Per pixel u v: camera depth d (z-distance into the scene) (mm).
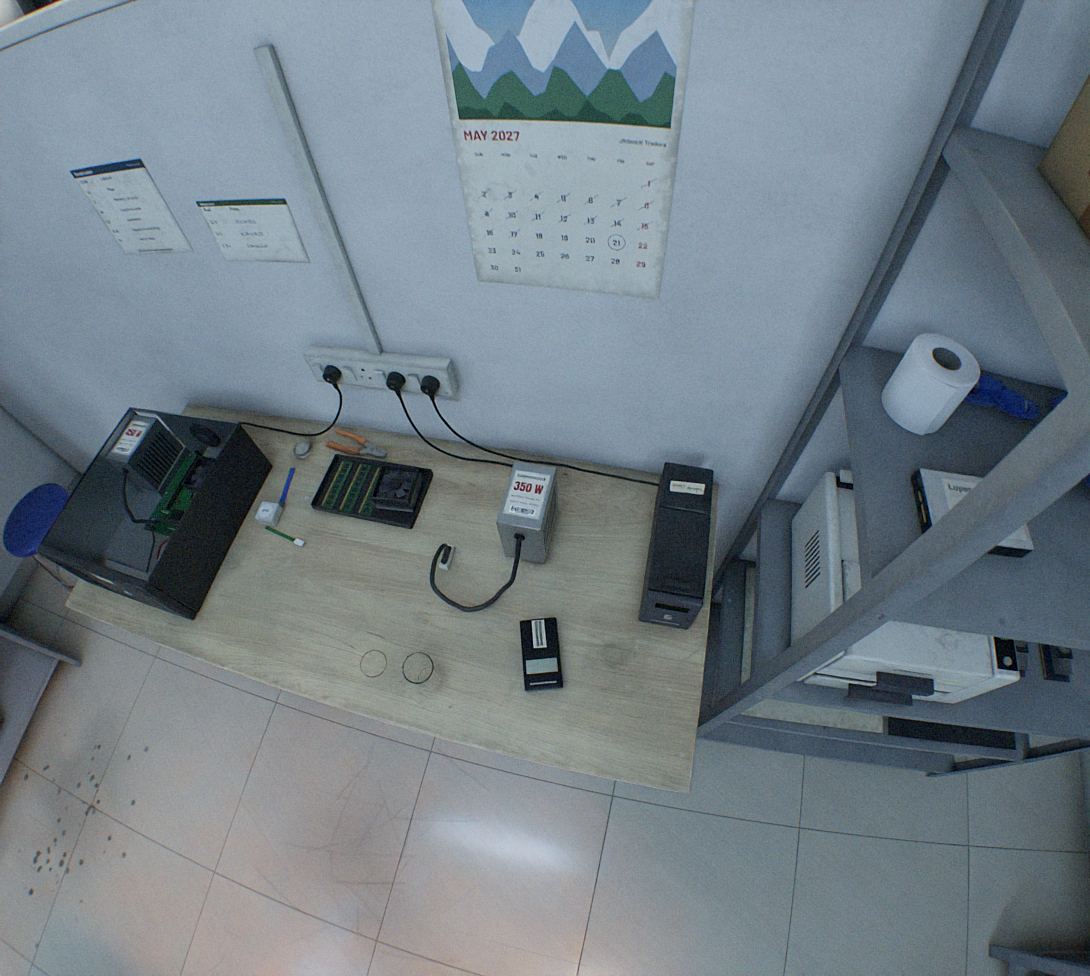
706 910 1353
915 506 614
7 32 550
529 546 1041
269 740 1678
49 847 1466
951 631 781
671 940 1318
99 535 1150
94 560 1143
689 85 530
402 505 1151
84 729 1698
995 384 679
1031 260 336
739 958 1273
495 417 1165
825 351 801
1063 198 378
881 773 1501
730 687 1263
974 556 417
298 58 579
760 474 1113
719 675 1281
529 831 1507
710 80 520
